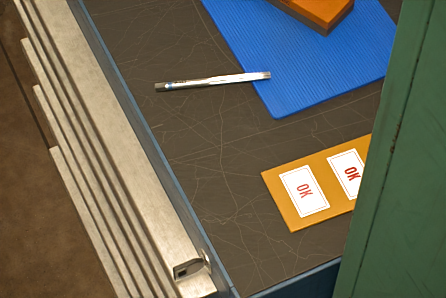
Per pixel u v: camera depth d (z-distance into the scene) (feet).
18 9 4.543
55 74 4.113
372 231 2.245
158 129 3.345
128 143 3.563
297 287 3.128
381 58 3.489
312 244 3.134
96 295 6.579
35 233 6.807
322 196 3.211
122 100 3.558
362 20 3.574
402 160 1.944
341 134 3.343
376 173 2.084
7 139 7.189
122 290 5.356
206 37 3.544
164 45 3.524
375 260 2.298
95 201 4.529
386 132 1.956
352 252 2.416
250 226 3.164
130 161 3.526
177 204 3.341
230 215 3.183
